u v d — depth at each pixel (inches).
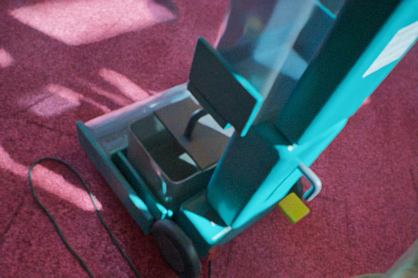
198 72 15.81
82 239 26.72
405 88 45.67
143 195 26.42
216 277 27.55
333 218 32.85
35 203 27.30
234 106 14.97
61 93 33.10
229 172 20.19
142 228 27.04
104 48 37.27
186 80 37.59
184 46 40.23
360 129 39.82
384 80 45.52
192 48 40.36
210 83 15.51
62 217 27.22
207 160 23.81
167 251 25.21
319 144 18.23
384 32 10.75
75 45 36.56
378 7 10.40
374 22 10.68
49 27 37.02
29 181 27.90
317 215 32.62
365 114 41.31
